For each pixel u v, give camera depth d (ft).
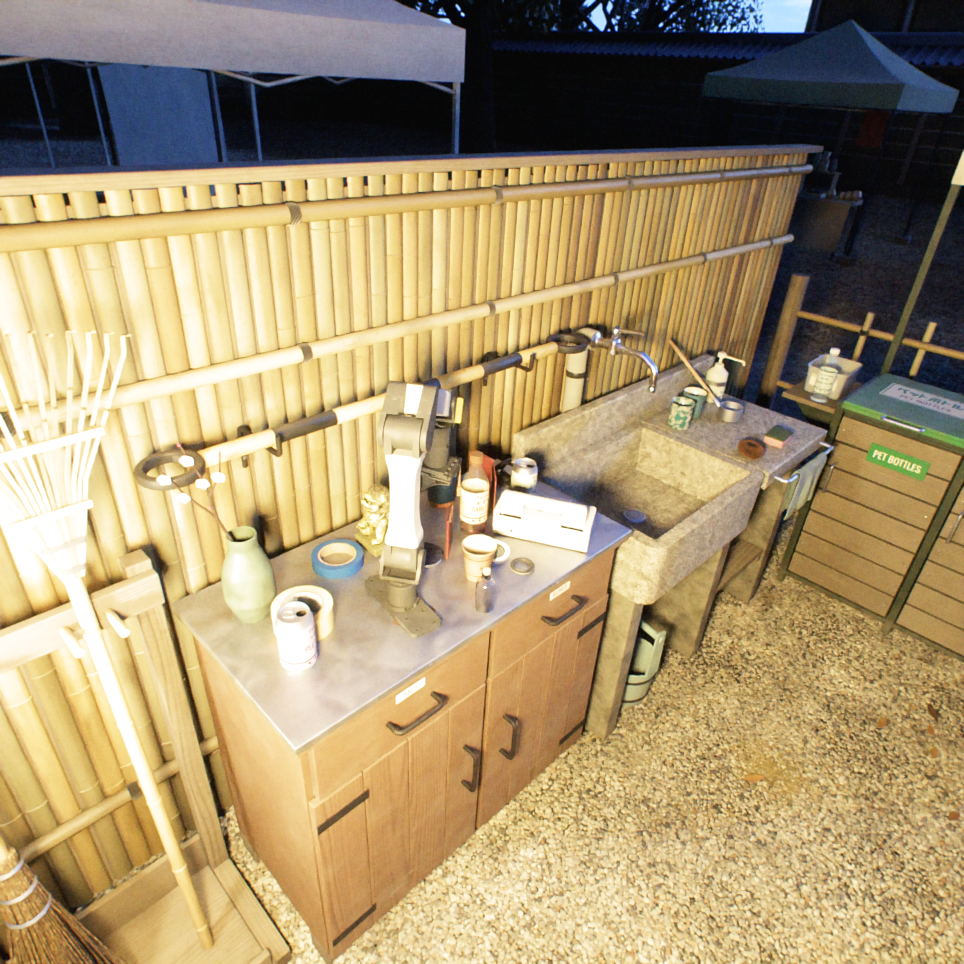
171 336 4.001
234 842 5.936
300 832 4.334
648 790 6.582
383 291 4.977
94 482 4.020
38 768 4.550
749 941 5.464
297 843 4.490
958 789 6.813
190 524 4.607
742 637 8.551
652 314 7.870
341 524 5.632
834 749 7.191
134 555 4.016
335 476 5.375
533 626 5.039
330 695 3.860
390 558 4.328
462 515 5.202
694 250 7.941
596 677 6.782
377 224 4.702
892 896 5.862
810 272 26.725
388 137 69.751
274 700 3.805
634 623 6.278
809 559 9.104
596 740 7.062
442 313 5.428
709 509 6.190
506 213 5.567
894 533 8.192
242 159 46.483
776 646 8.416
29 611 4.064
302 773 3.869
